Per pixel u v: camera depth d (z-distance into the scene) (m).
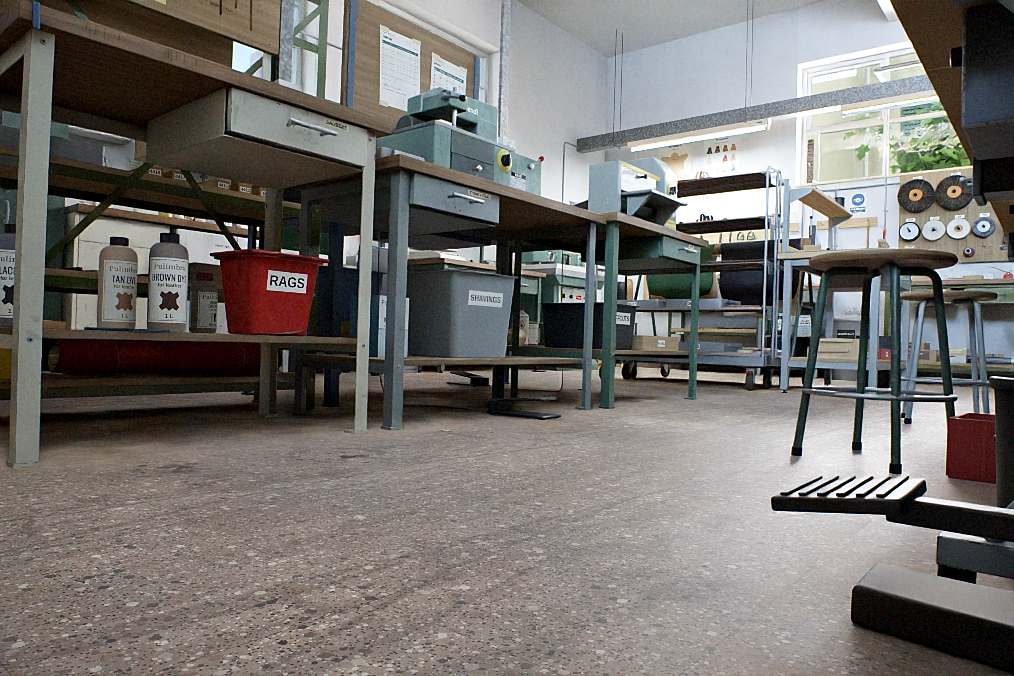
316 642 0.591
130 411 2.188
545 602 0.702
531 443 1.797
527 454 1.621
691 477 1.397
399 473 1.345
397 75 2.713
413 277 2.458
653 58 8.071
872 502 0.497
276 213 2.198
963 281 5.530
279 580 0.738
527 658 0.575
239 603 0.670
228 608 0.657
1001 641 0.566
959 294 2.460
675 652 0.594
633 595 0.729
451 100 2.305
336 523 0.972
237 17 2.082
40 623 0.603
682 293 5.321
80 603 0.652
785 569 0.827
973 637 0.582
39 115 1.271
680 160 7.824
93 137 4.049
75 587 0.692
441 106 2.325
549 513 1.069
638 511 1.099
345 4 2.524
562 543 0.911
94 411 2.153
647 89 8.115
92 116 1.776
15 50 1.319
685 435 2.051
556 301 6.399
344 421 2.127
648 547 0.904
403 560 0.821
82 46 1.340
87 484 1.150
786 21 7.085
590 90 8.201
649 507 1.128
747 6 6.711
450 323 2.338
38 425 1.285
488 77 7.053
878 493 0.499
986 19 0.858
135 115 1.776
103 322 1.698
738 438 2.017
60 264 3.505
